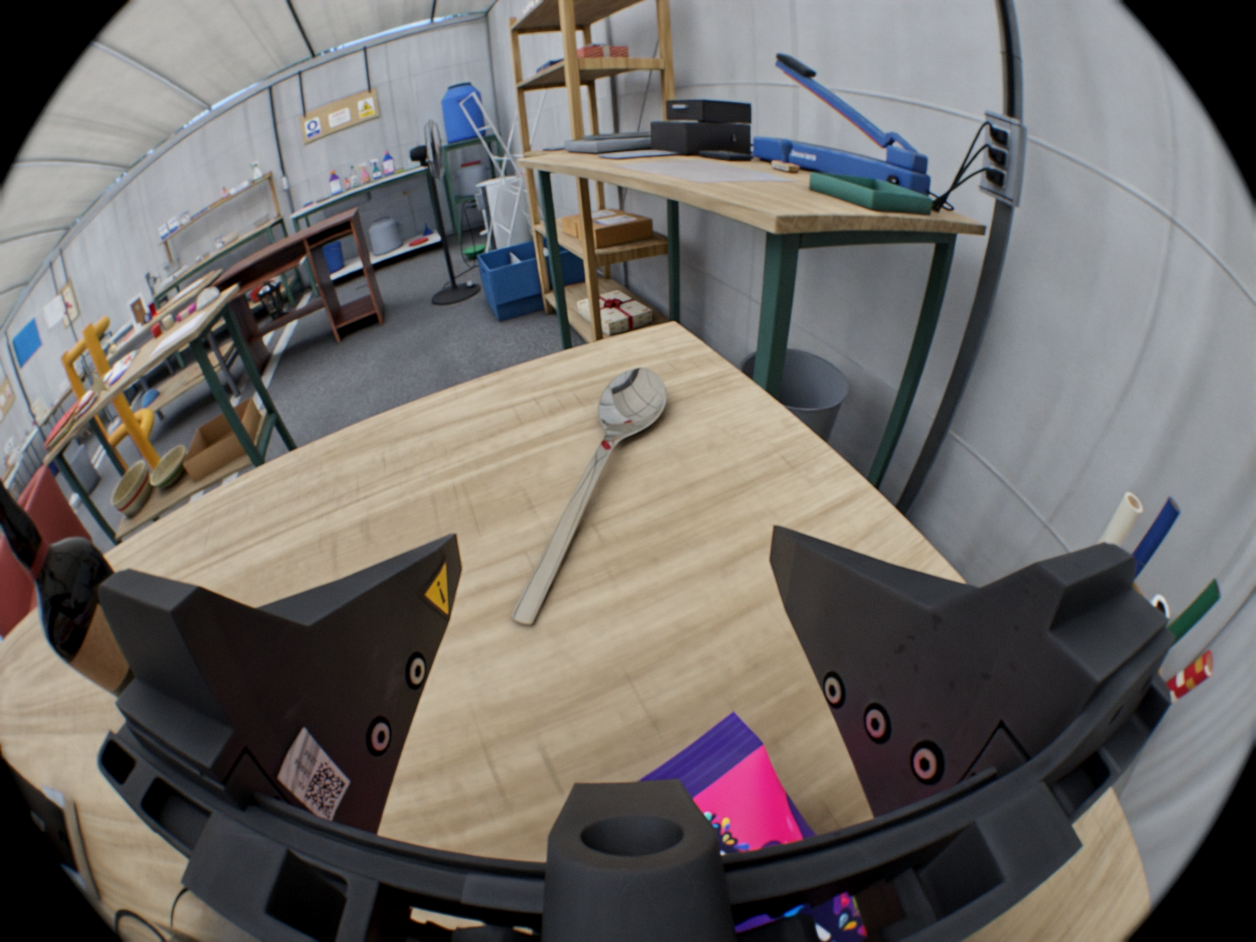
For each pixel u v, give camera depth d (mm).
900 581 67
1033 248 542
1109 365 464
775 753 116
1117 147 217
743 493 194
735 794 89
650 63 1083
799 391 1191
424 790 110
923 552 162
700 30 999
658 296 2133
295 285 3339
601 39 1487
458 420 244
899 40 510
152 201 1951
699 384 253
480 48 2866
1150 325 334
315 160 2901
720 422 228
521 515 192
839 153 652
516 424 237
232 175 2455
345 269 3405
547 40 1928
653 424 230
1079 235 421
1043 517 717
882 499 185
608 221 1601
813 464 203
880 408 1148
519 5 1983
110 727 86
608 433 218
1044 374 632
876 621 68
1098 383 503
